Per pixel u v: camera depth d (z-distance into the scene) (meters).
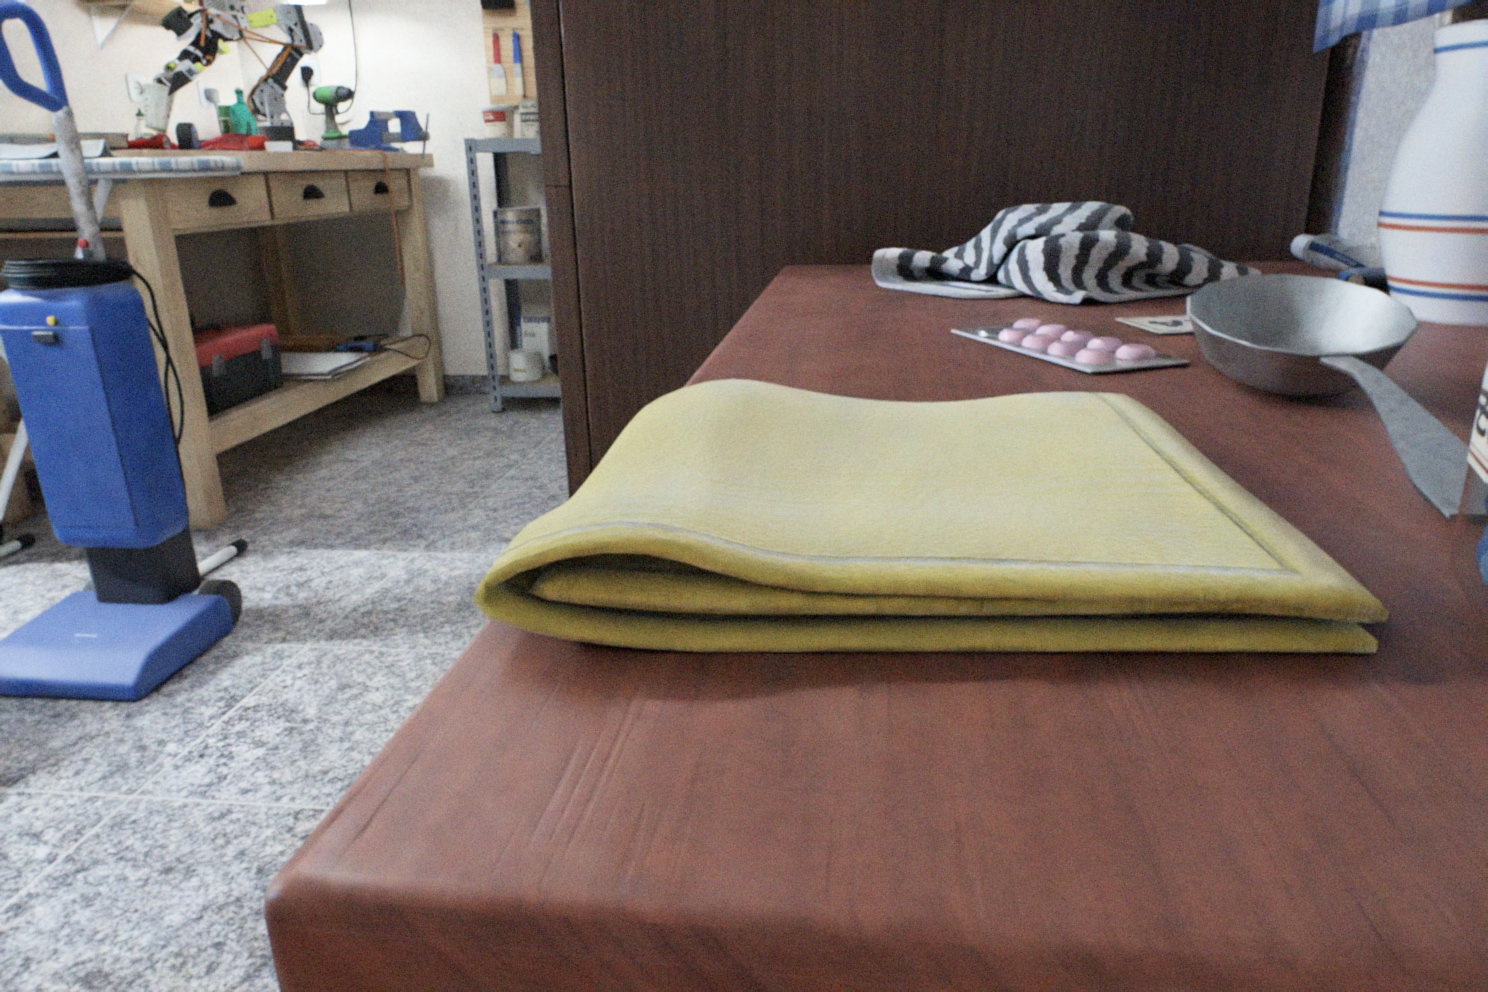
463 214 3.671
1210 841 0.113
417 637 1.882
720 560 0.155
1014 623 0.162
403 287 3.783
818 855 0.112
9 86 1.570
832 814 0.119
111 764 1.498
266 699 1.673
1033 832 0.115
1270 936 0.100
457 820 0.120
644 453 0.230
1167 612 0.164
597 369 0.840
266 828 1.345
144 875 1.260
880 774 0.127
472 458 3.025
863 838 0.115
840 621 0.164
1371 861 0.110
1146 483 0.199
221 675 1.756
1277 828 0.115
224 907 1.203
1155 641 0.155
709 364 0.384
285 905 0.109
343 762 1.491
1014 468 0.218
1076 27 0.719
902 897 0.106
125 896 1.224
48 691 1.680
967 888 0.107
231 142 2.569
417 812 0.121
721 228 0.792
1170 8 0.708
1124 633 0.158
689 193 0.786
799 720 0.139
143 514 1.752
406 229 3.566
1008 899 0.105
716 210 0.788
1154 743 0.132
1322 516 0.212
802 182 0.774
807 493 0.207
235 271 3.593
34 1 2.717
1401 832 0.114
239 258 3.615
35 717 1.633
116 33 3.011
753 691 0.147
